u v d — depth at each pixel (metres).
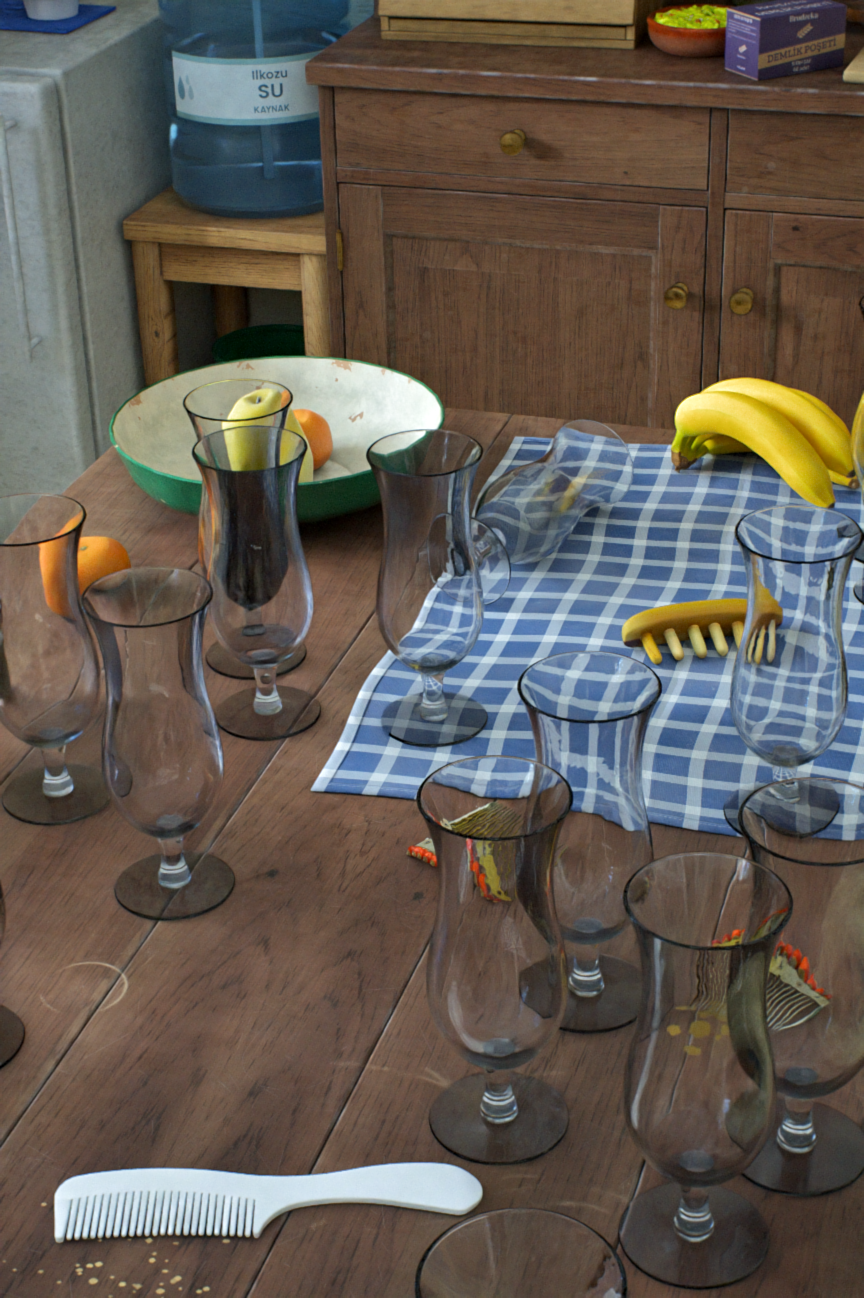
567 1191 1.167
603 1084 1.242
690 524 1.870
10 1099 1.243
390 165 2.892
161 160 3.256
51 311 3.021
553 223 2.863
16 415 3.117
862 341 2.817
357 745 1.566
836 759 1.536
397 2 2.901
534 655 1.677
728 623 1.682
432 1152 1.196
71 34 3.093
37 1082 1.255
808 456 1.837
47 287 3.005
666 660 1.665
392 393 2.004
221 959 1.353
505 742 1.566
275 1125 1.219
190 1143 1.207
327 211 2.949
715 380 2.900
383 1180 1.172
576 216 2.850
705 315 2.862
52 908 1.404
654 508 1.899
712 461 1.982
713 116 2.737
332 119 2.886
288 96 3.029
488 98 2.810
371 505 1.851
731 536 1.848
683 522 1.874
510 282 2.922
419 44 2.910
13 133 2.911
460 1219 1.151
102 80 3.037
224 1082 1.251
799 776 1.517
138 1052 1.277
